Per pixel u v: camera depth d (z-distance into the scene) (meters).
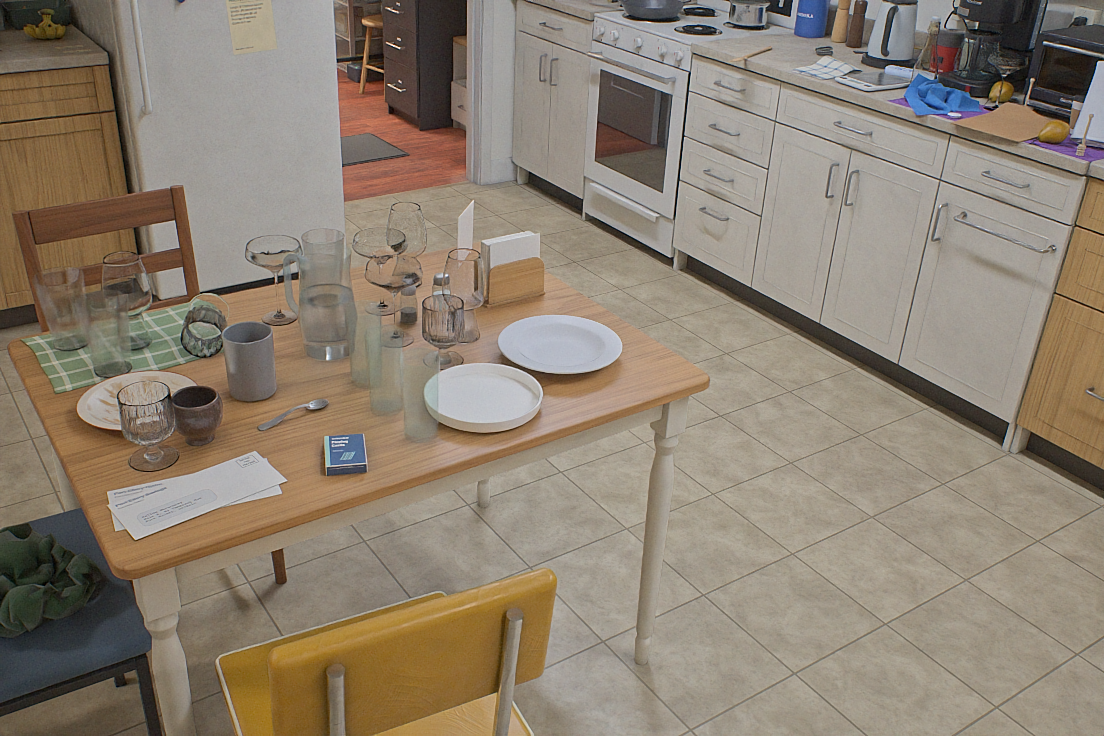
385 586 2.551
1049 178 2.862
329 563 2.617
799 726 2.222
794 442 3.201
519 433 1.802
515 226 4.670
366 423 1.809
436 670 1.319
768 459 3.113
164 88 3.389
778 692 2.304
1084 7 3.279
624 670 2.342
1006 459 3.169
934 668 2.388
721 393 3.445
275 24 3.503
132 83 3.328
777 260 3.791
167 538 1.516
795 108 3.550
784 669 2.365
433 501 2.861
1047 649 2.458
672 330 3.833
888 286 3.404
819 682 2.335
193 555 1.503
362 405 1.860
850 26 3.892
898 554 2.745
